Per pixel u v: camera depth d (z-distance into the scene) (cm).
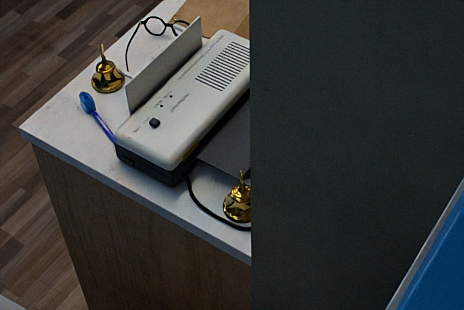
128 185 138.7
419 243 89.3
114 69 153.5
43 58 296.2
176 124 137.4
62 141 146.3
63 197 159.7
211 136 140.9
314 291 112.2
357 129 82.3
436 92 72.0
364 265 99.5
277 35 79.7
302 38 77.8
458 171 77.4
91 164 142.2
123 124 138.1
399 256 93.5
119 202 144.5
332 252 102.0
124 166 141.7
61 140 146.4
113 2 318.7
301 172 93.8
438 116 73.9
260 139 94.3
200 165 141.5
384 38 71.3
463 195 36.5
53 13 314.7
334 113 82.7
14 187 253.6
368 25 71.4
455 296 32.7
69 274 230.5
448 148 76.1
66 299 224.8
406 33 69.4
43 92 283.6
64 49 299.5
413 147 79.0
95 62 161.1
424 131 76.4
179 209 134.8
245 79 145.2
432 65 70.1
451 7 64.6
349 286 105.3
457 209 35.5
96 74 154.0
